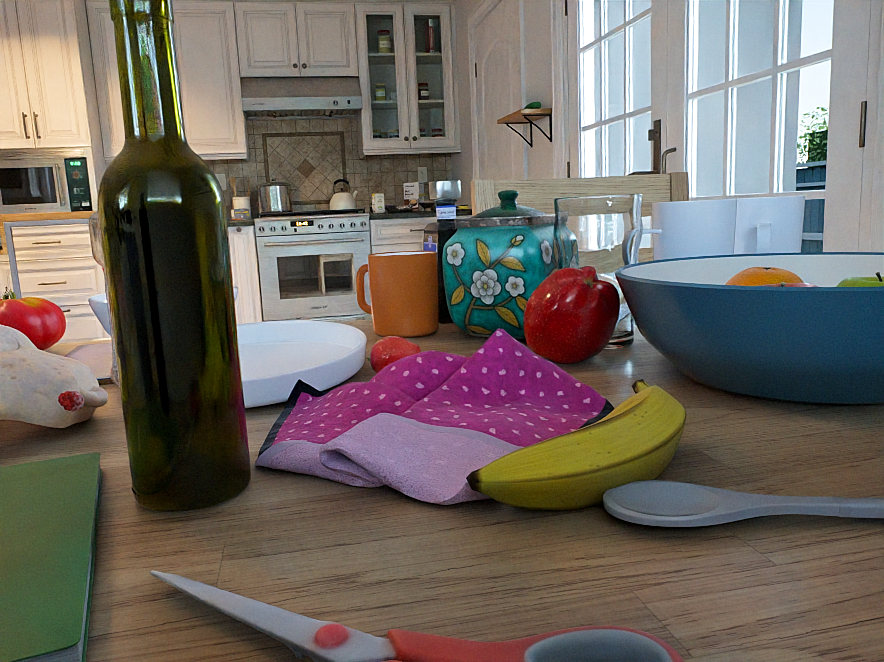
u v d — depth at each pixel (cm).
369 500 35.2
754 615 24.0
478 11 436.4
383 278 79.4
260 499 36.0
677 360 52.2
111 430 49.4
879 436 40.9
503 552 29.2
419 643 21.3
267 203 492.8
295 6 474.6
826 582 25.8
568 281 60.7
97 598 27.1
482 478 32.2
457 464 37.7
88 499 33.9
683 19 223.7
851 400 46.1
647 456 33.6
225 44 470.2
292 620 23.4
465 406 46.4
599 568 27.6
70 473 37.6
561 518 32.1
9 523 31.5
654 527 30.8
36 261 439.8
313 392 54.1
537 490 31.6
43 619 23.6
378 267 79.6
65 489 35.3
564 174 327.1
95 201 441.9
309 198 528.5
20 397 45.6
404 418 42.2
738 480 35.5
